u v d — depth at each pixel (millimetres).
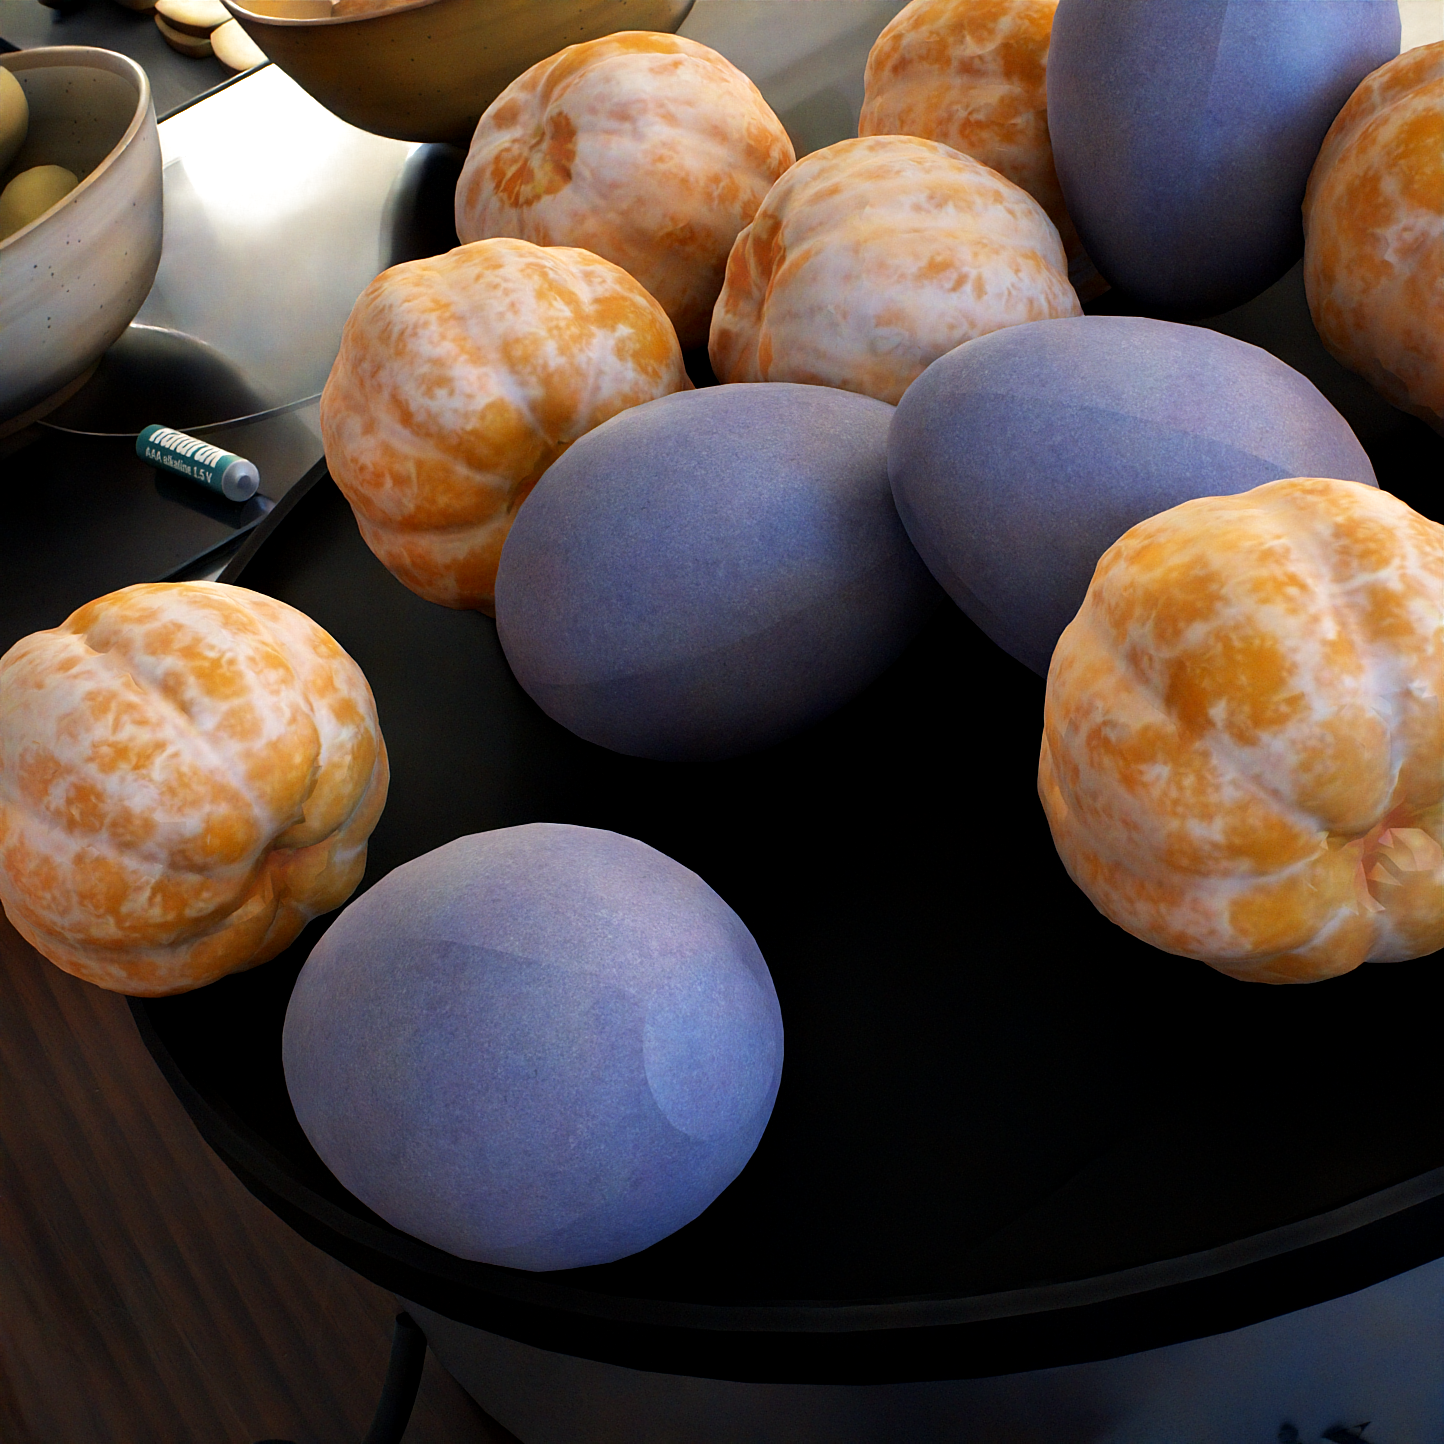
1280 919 338
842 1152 372
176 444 674
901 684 448
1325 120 439
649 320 467
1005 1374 345
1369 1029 360
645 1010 331
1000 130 483
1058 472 382
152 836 396
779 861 423
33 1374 521
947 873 409
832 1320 343
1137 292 463
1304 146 440
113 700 398
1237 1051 364
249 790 402
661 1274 365
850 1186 367
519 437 454
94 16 1089
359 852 432
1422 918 343
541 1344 369
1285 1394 368
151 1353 516
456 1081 331
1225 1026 368
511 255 465
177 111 907
